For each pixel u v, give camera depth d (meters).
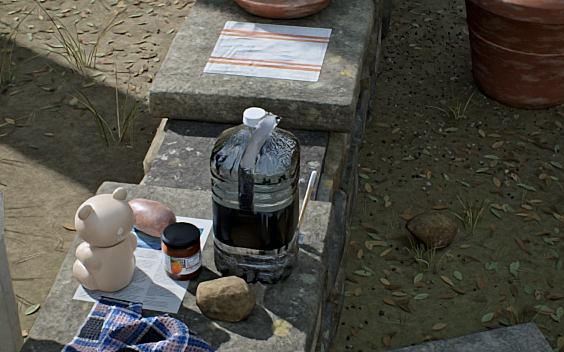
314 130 2.310
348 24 2.563
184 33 2.528
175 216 1.876
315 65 2.394
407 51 3.956
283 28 2.545
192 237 1.755
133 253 1.793
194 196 1.987
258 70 2.376
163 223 1.847
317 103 2.268
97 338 1.666
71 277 1.796
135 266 1.819
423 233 2.966
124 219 1.689
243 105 2.294
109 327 1.668
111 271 1.726
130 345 1.627
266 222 1.690
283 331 1.687
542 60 3.455
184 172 2.185
